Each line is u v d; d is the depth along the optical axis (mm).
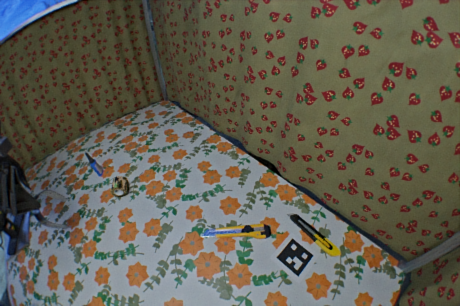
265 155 587
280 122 458
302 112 366
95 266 318
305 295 291
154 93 969
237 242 389
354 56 240
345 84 278
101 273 308
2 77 289
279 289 306
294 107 382
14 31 223
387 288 263
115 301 266
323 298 281
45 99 533
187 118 830
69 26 456
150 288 302
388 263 308
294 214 430
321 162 414
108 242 372
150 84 926
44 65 457
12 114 407
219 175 549
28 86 434
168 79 904
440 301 116
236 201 476
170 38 643
